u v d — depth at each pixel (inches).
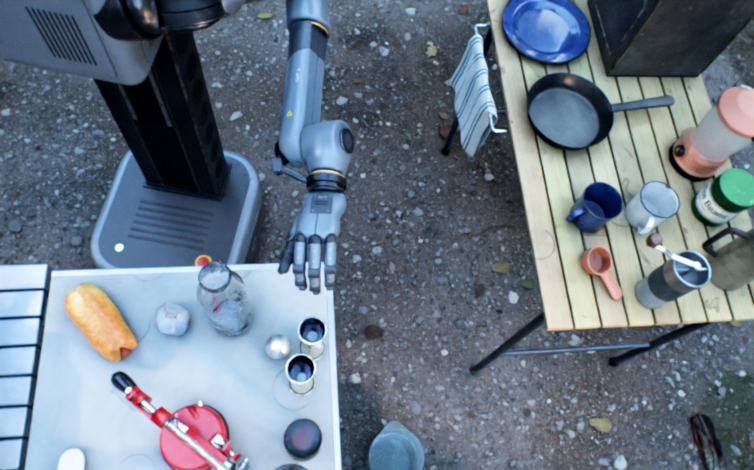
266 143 84.59
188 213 68.57
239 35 91.30
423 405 73.22
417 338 76.23
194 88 53.61
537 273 50.39
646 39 54.72
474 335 77.22
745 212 55.13
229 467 32.62
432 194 84.47
